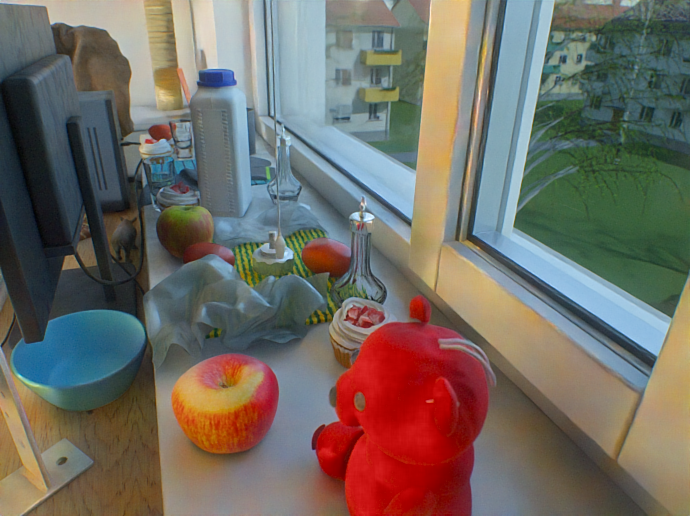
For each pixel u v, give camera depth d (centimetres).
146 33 169.9
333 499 33.7
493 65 42.3
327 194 87.2
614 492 34.6
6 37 53.1
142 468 49.9
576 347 34.2
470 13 40.1
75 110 74.3
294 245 69.7
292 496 33.9
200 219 62.9
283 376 45.1
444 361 24.6
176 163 106.3
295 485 34.7
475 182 47.0
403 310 55.7
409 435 23.5
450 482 27.1
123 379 56.4
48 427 54.5
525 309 38.7
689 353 26.4
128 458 51.0
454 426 22.3
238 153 74.6
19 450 47.1
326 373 45.7
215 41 125.9
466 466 27.6
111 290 75.5
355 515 29.6
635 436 30.5
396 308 56.1
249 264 64.1
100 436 53.5
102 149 105.4
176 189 76.5
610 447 32.5
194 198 77.4
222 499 33.5
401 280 62.0
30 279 49.0
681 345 26.8
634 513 33.1
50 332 61.5
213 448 34.9
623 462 31.7
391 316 47.0
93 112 101.7
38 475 46.5
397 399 23.7
